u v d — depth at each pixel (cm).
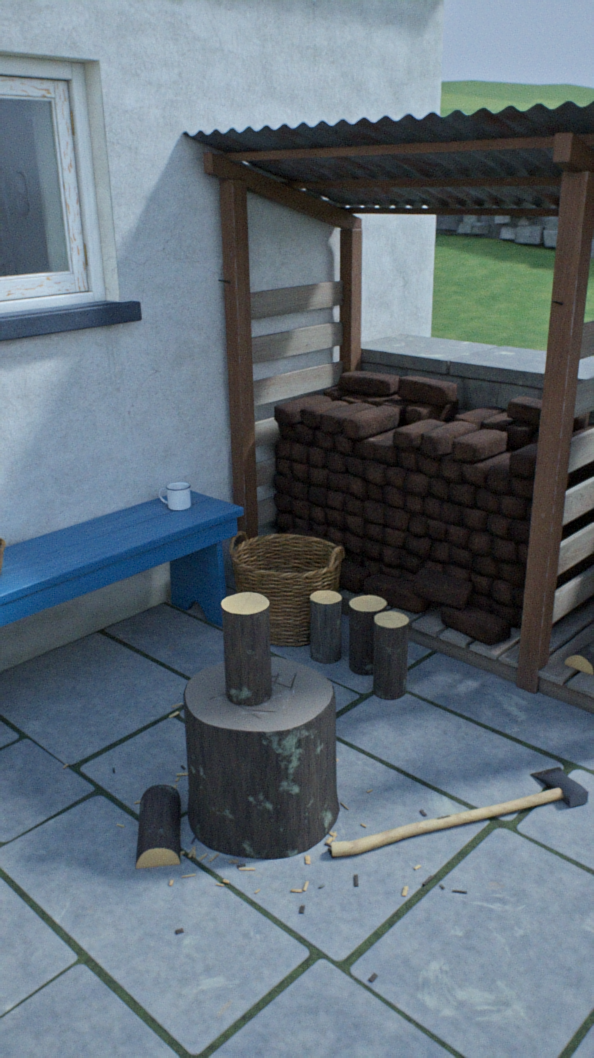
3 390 272.6
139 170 289.0
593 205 227.2
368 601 288.4
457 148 243.4
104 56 270.5
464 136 246.0
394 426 335.0
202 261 317.5
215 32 297.5
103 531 293.9
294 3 319.5
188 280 314.9
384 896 200.7
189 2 287.7
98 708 275.0
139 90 282.2
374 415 326.3
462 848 215.0
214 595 321.0
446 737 257.6
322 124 258.7
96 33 266.4
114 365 300.6
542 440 250.8
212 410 339.1
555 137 215.9
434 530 312.7
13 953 187.5
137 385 309.8
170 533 291.3
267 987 178.5
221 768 205.7
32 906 200.0
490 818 225.0
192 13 289.2
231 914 196.5
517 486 283.9
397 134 251.5
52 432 289.2
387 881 205.0
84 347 290.4
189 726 209.9
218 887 204.1
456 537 306.3
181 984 179.5
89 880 206.9
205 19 293.4
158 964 184.2
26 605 257.1
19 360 274.3
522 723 263.6
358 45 348.2
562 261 231.8
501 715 267.7
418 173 289.1
